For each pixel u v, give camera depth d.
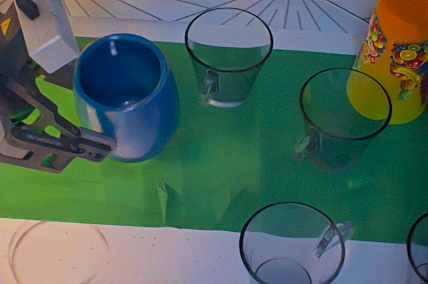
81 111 0.620
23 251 0.688
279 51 0.837
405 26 0.695
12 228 0.701
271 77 0.815
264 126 0.773
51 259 0.685
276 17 0.843
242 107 0.791
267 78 0.814
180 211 0.716
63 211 0.712
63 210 0.712
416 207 0.732
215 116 0.783
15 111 0.563
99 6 0.841
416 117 0.791
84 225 0.706
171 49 0.831
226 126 0.776
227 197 0.719
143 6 0.838
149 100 0.604
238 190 0.728
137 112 0.604
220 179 0.740
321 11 0.833
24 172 0.735
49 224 0.705
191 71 0.815
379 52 0.731
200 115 0.783
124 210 0.716
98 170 0.740
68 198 0.721
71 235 0.700
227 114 0.785
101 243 0.697
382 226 0.719
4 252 0.687
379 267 0.695
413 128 0.785
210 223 0.712
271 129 0.773
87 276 0.677
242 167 0.749
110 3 0.837
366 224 0.719
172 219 0.707
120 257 0.690
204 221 0.713
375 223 0.720
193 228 0.709
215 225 0.711
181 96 0.795
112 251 0.693
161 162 0.748
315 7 0.829
